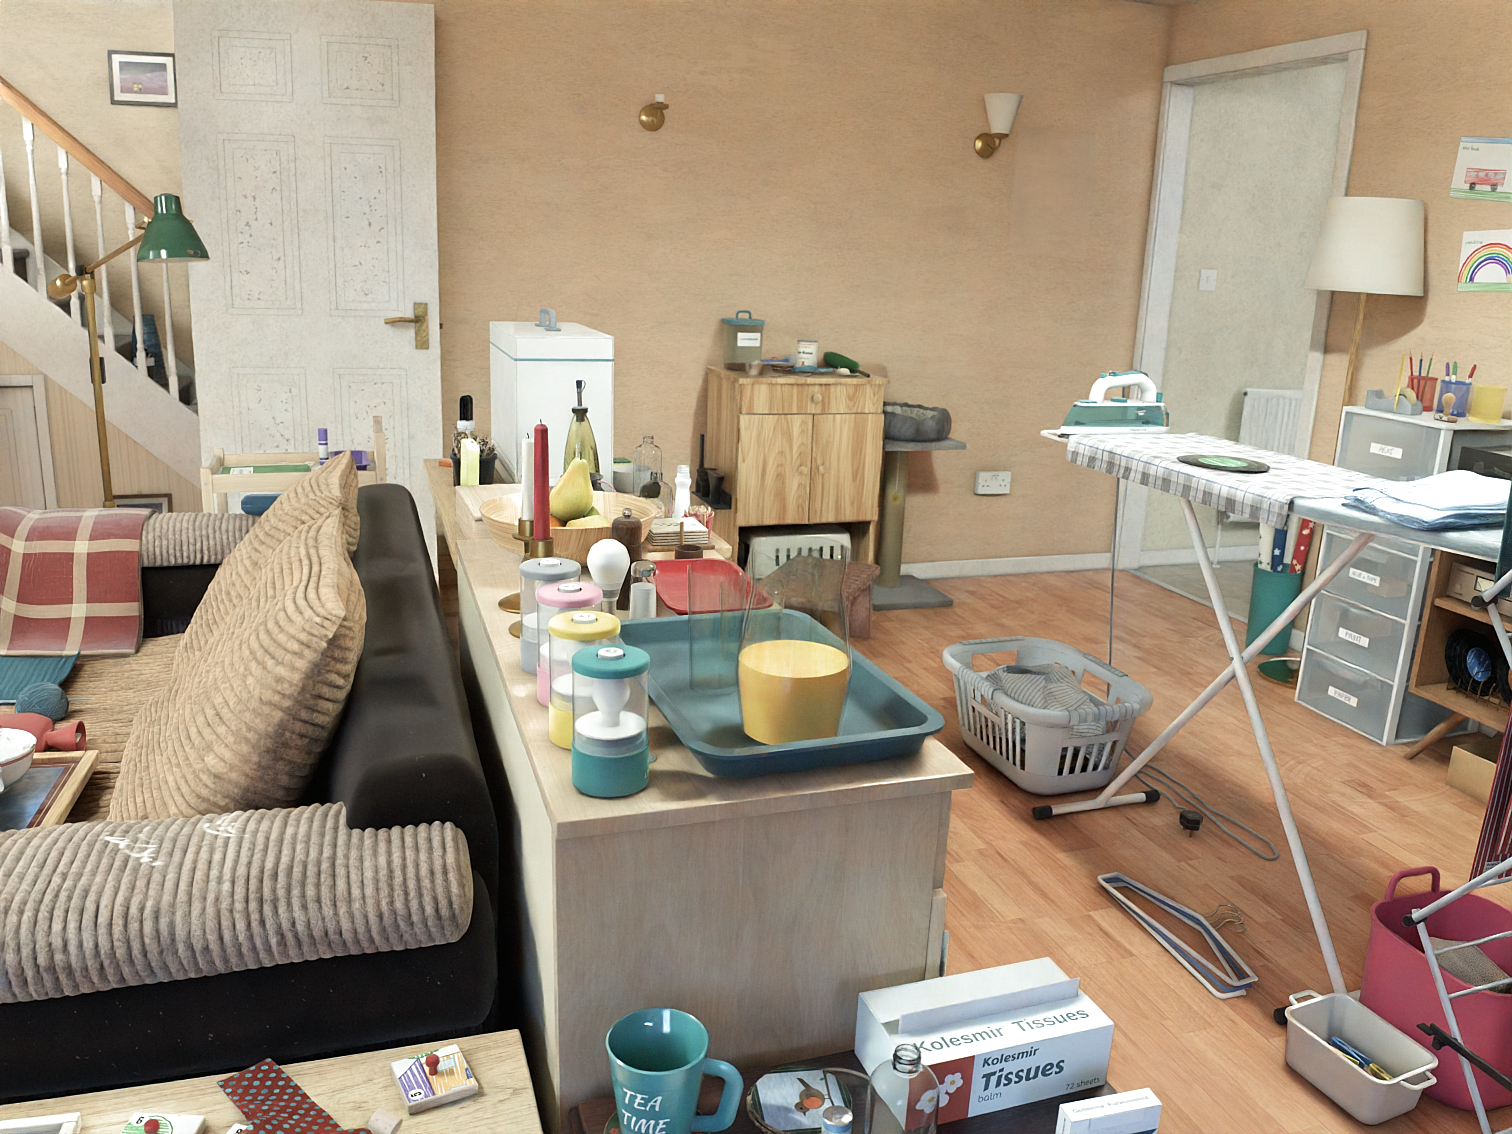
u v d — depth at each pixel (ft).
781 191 13.685
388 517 7.607
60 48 16.633
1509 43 10.329
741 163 13.444
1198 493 7.011
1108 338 15.682
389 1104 3.446
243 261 11.767
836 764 3.756
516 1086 3.555
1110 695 9.852
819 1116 3.422
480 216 12.656
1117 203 15.194
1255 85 15.421
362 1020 3.717
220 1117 3.345
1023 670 10.201
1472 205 10.841
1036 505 15.993
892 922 3.862
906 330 14.676
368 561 6.543
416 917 3.722
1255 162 15.734
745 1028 3.778
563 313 13.227
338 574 5.057
